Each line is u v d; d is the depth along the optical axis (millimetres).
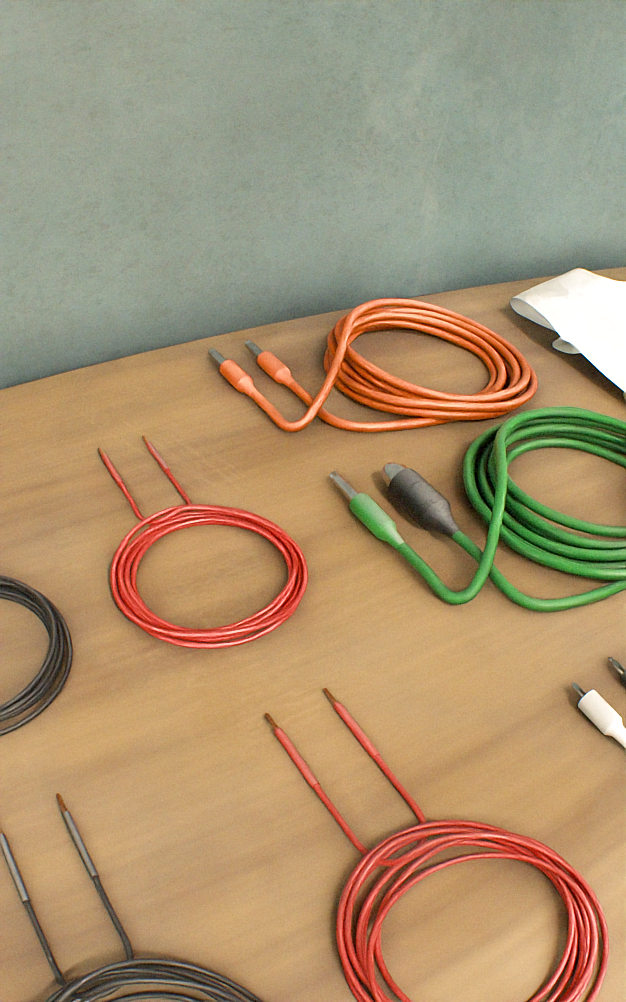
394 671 338
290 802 284
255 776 292
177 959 230
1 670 322
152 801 280
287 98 498
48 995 213
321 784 291
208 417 483
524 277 730
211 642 345
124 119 450
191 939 237
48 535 392
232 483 434
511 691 331
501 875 261
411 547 401
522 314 634
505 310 640
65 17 384
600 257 771
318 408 474
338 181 563
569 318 574
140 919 241
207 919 243
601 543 392
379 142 558
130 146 464
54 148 438
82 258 497
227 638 345
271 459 453
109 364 531
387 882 259
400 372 541
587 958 232
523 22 543
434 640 353
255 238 558
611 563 385
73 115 430
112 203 484
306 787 290
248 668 335
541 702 326
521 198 665
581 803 286
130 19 406
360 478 443
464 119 581
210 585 372
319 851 268
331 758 301
